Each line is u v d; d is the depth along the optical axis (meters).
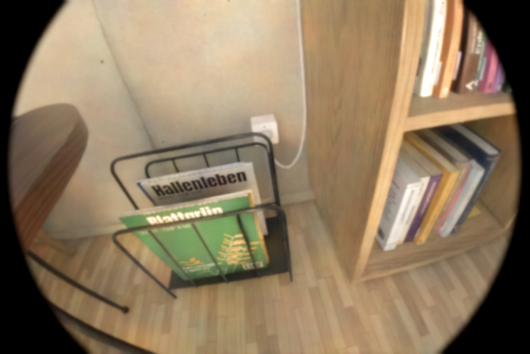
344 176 0.367
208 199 0.341
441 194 0.355
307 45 0.433
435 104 0.241
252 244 0.440
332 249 0.599
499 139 0.416
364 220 0.315
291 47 0.474
